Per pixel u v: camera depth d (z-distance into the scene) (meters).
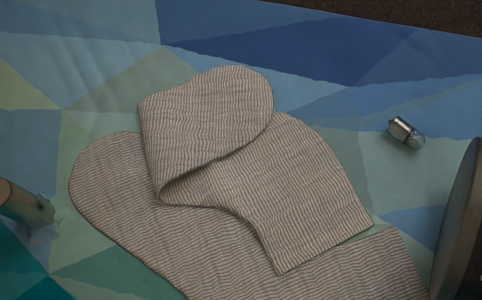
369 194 0.428
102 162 0.440
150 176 0.435
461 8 1.725
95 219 0.424
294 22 0.487
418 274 0.400
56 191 0.437
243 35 0.487
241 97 0.458
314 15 0.490
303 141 0.443
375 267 0.403
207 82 0.465
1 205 0.364
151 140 0.429
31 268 0.414
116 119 0.459
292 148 0.440
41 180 0.441
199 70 0.475
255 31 0.487
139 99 0.466
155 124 0.435
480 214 0.309
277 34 0.485
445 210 0.412
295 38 0.483
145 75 0.474
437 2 1.736
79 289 0.407
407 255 0.406
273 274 0.403
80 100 0.467
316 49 0.479
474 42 0.475
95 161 0.441
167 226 0.418
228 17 0.492
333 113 0.455
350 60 0.474
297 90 0.464
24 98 0.469
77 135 0.455
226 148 0.434
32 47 0.489
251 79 0.463
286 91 0.464
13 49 0.489
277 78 0.469
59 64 0.481
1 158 0.449
